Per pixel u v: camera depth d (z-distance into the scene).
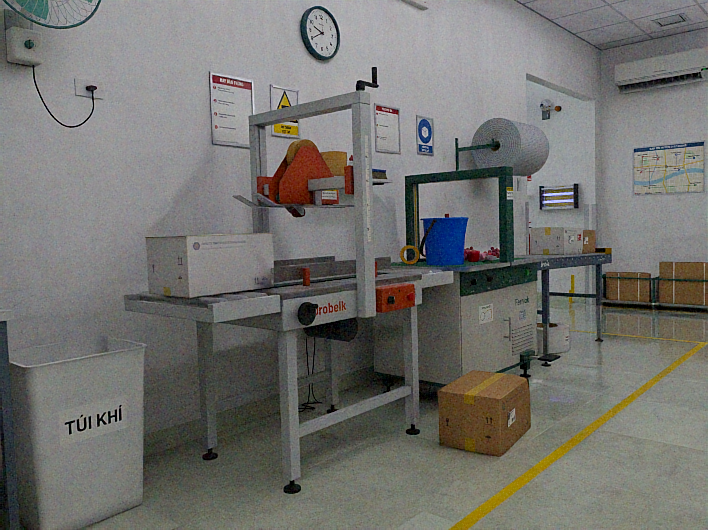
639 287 6.646
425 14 4.300
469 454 2.608
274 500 2.222
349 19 3.688
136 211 2.650
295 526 2.023
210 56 2.928
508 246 3.432
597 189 6.993
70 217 2.434
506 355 3.557
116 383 2.112
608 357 4.363
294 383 2.272
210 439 2.633
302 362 3.435
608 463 2.468
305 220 3.433
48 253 2.372
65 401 1.981
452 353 3.197
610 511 2.062
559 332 4.546
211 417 2.635
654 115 6.655
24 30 2.213
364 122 2.455
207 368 2.615
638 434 2.789
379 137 3.924
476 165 4.881
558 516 2.038
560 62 6.124
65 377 1.976
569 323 5.853
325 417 2.423
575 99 7.222
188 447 2.795
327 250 3.575
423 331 3.314
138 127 2.650
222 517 2.102
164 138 2.748
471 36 4.787
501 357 3.510
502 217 3.426
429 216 4.382
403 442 2.776
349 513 2.104
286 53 3.302
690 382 3.639
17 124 2.278
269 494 2.273
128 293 2.628
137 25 2.638
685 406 3.181
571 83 6.351
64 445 1.987
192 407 2.885
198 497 2.266
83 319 2.481
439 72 4.449
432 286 3.255
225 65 2.996
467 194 4.782
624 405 3.227
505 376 2.910
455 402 2.660
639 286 6.645
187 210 2.846
